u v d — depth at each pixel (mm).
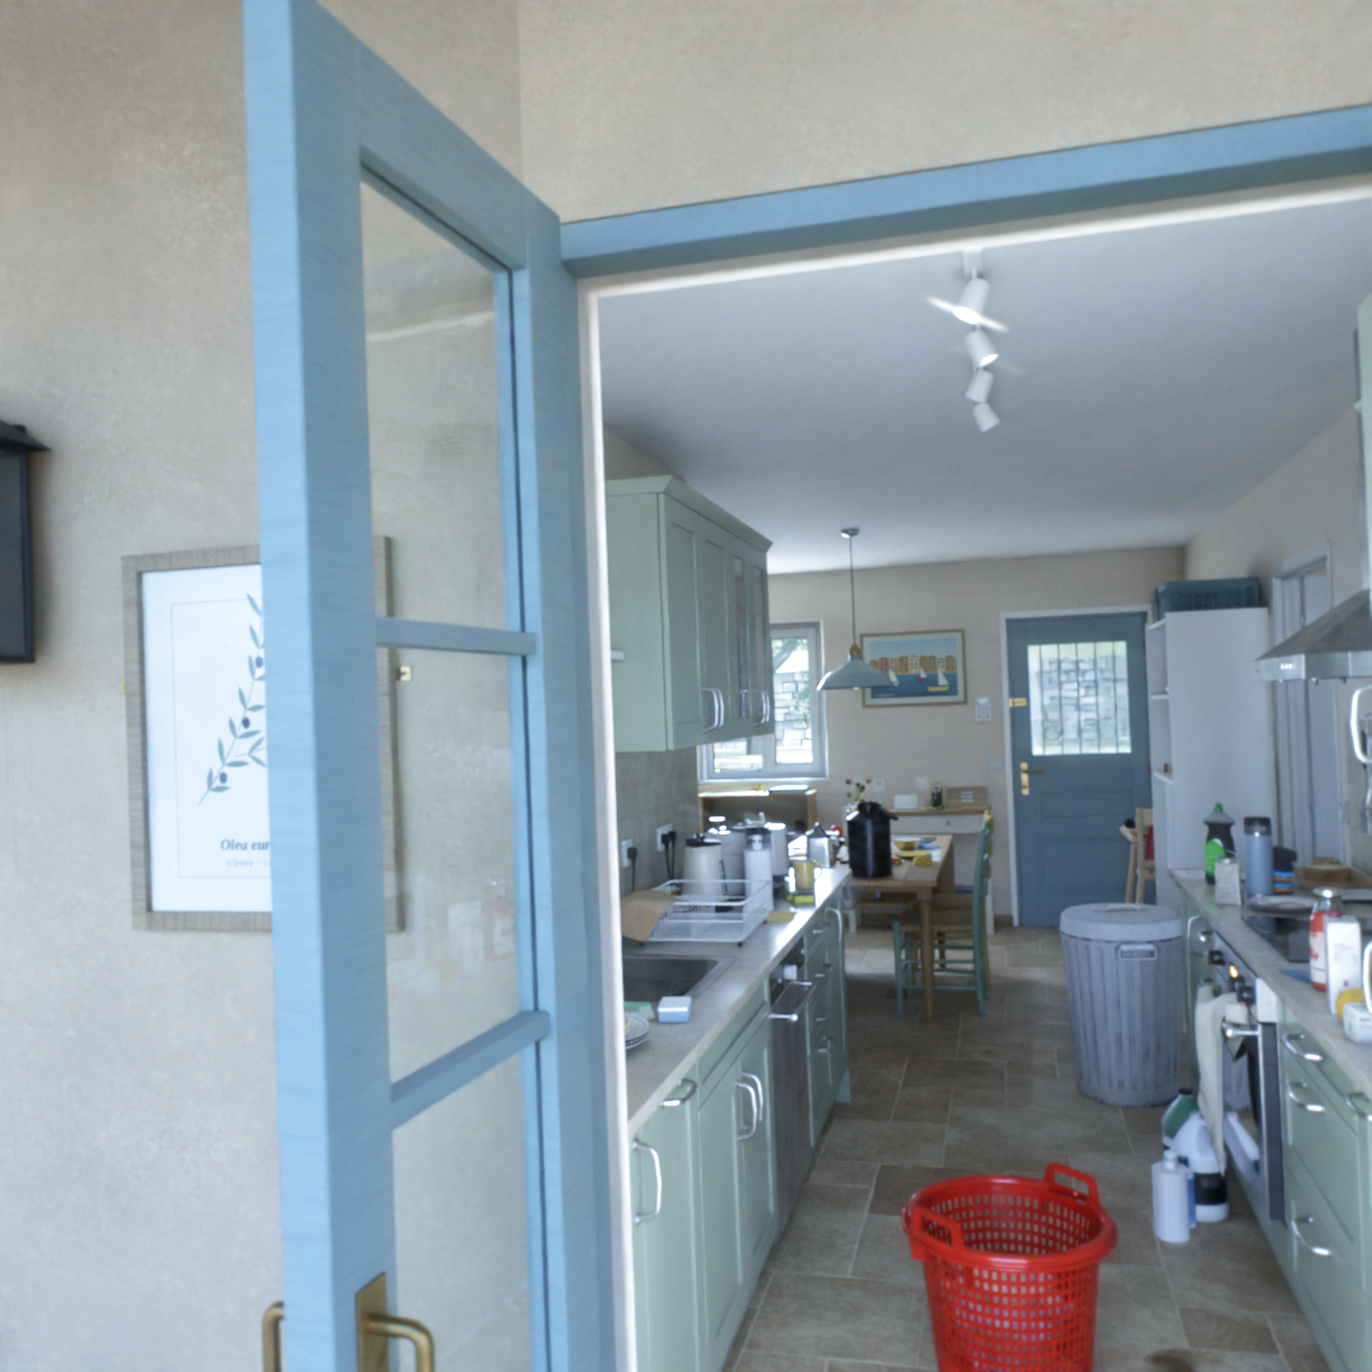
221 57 1478
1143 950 4518
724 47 1317
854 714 8508
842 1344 2949
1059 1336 2637
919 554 7794
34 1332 1538
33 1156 1540
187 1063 1483
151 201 1503
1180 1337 2925
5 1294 1550
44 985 1537
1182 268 2681
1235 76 1185
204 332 1482
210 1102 1474
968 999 6265
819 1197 3829
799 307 2846
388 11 1421
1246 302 2935
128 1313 1502
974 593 8302
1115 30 1214
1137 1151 4114
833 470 4862
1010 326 3054
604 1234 1393
